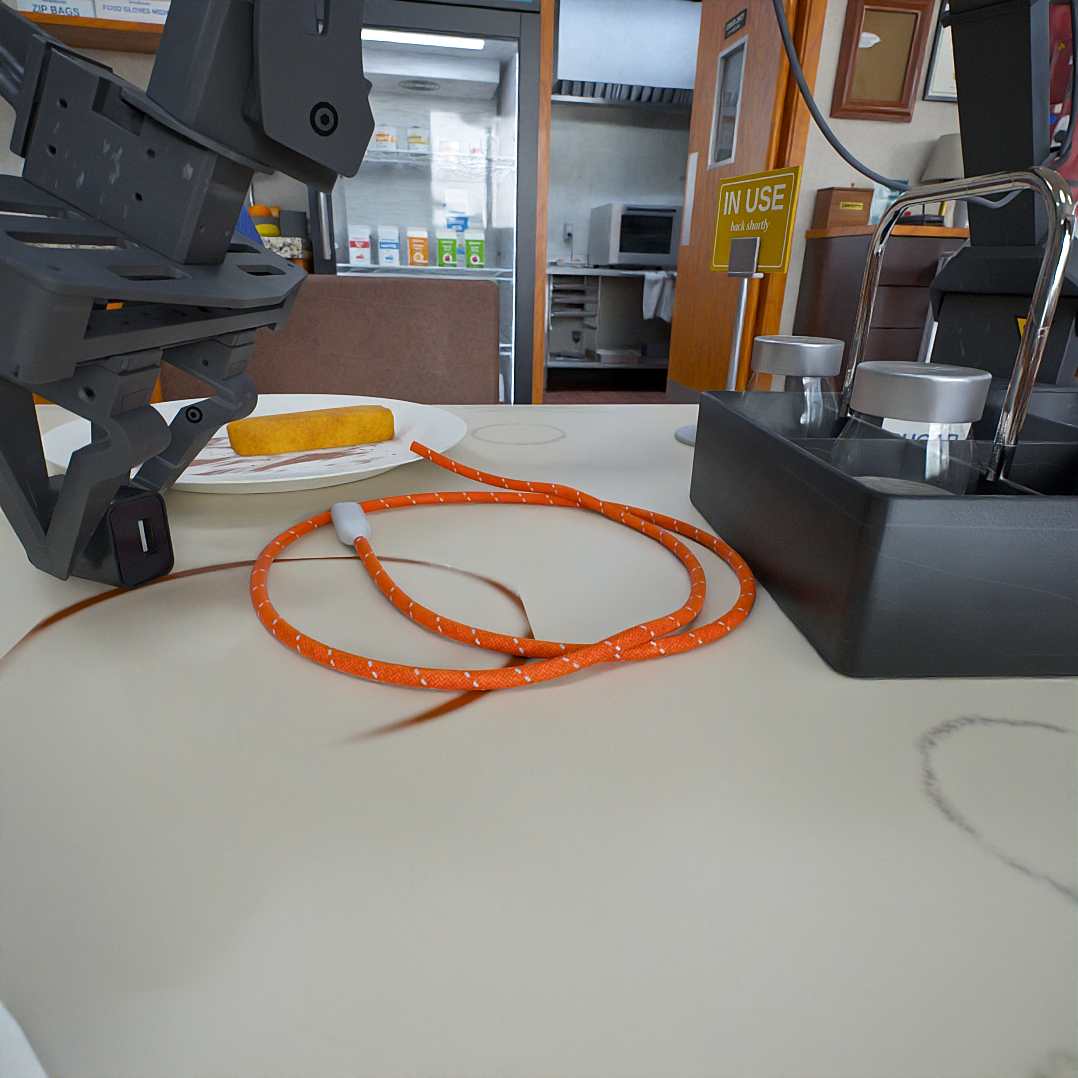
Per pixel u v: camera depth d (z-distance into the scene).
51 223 0.177
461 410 0.564
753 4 2.776
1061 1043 0.109
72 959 0.116
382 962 0.117
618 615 0.237
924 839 0.147
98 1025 0.107
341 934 0.122
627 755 0.169
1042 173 0.201
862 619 0.196
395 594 0.234
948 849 0.144
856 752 0.173
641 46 4.477
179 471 0.268
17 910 0.125
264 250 0.278
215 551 0.279
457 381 0.831
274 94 0.184
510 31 1.858
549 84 2.453
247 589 0.247
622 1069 0.103
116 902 0.127
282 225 2.146
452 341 0.822
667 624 0.213
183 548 0.280
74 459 0.201
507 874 0.135
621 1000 0.112
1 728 0.172
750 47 2.810
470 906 0.128
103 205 0.198
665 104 5.142
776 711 0.188
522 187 1.994
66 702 0.182
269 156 0.204
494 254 2.536
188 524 0.306
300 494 0.349
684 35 4.496
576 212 5.425
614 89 5.022
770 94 2.668
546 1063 0.103
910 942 0.124
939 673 0.204
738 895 0.132
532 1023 0.109
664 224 5.238
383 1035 0.106
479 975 0.116
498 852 0.140
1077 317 0.487
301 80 0.186
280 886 0.131
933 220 2.414
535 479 0.387
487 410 0.568
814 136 2.665
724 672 0.205
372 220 2.432
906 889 0.135
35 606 0.231
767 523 0.254
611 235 4.863
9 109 2.235
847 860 0.141
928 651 0.200
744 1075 0.103
